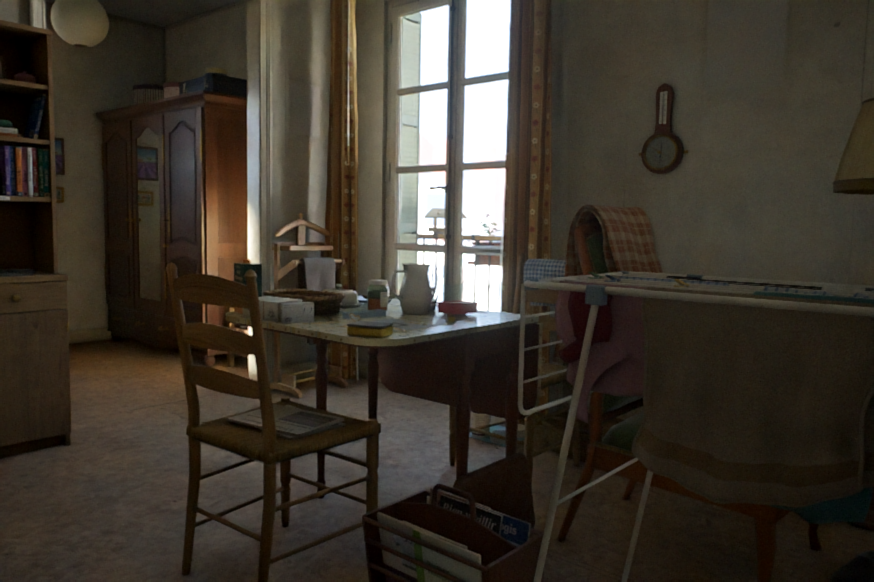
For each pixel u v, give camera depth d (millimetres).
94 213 5932
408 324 2107
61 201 5713
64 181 5732
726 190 3114
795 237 2938
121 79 6023
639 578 2085
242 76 5525
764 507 1836
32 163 3118
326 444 1956
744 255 3078
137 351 5569
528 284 1477
